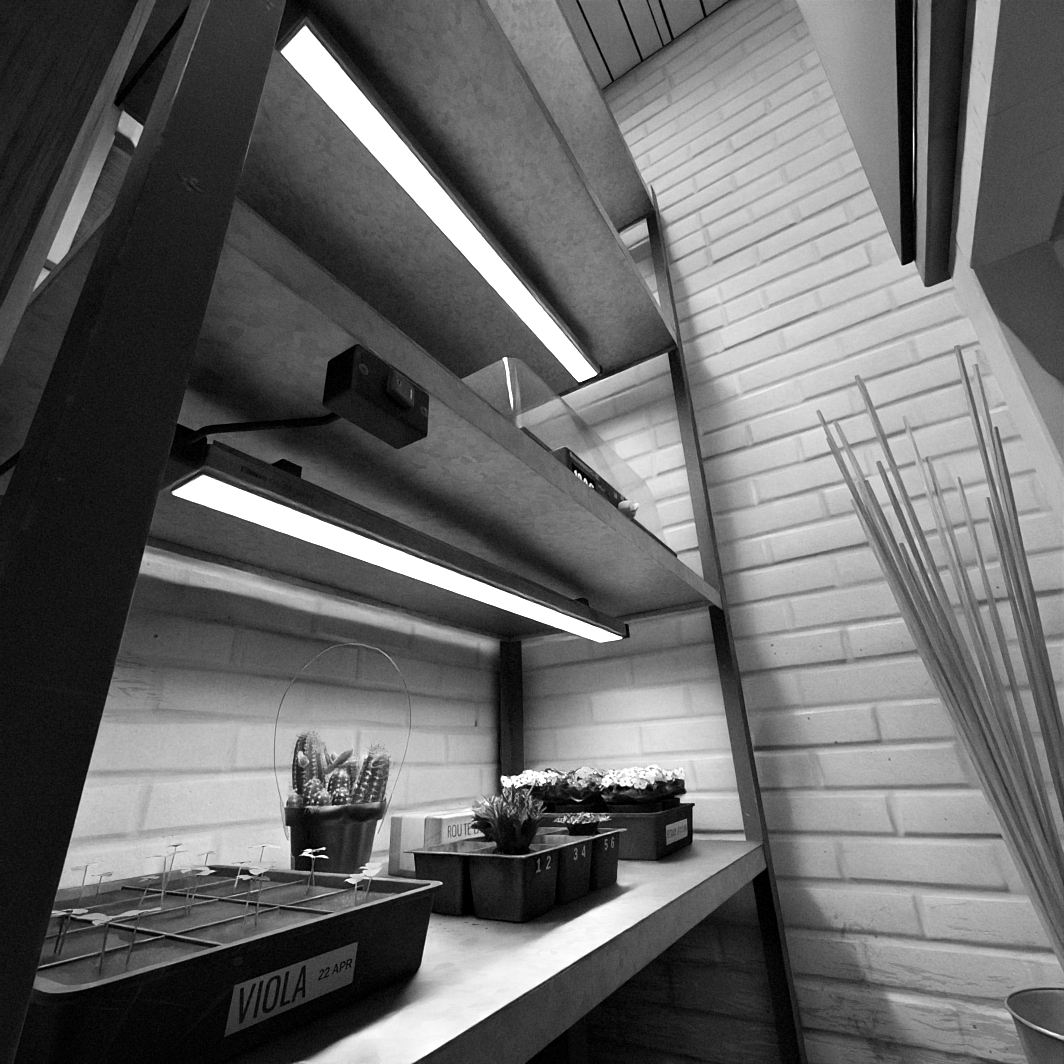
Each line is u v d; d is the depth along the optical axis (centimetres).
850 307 108.6
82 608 18.2
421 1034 27.7
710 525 104.1
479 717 112.1
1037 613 65.7
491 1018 29.6
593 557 78.7
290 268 30.0
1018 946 70.8
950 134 23.4
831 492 99.8
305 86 74.6
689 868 67.0
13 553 17.1
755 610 100.7
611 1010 93.4
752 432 111.6
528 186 88.9
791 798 88.8
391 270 102.6
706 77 150.7
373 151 76.8
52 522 18.1
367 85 70.5
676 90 155.5
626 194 136.5
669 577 88.7
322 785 57.9
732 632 101.7
